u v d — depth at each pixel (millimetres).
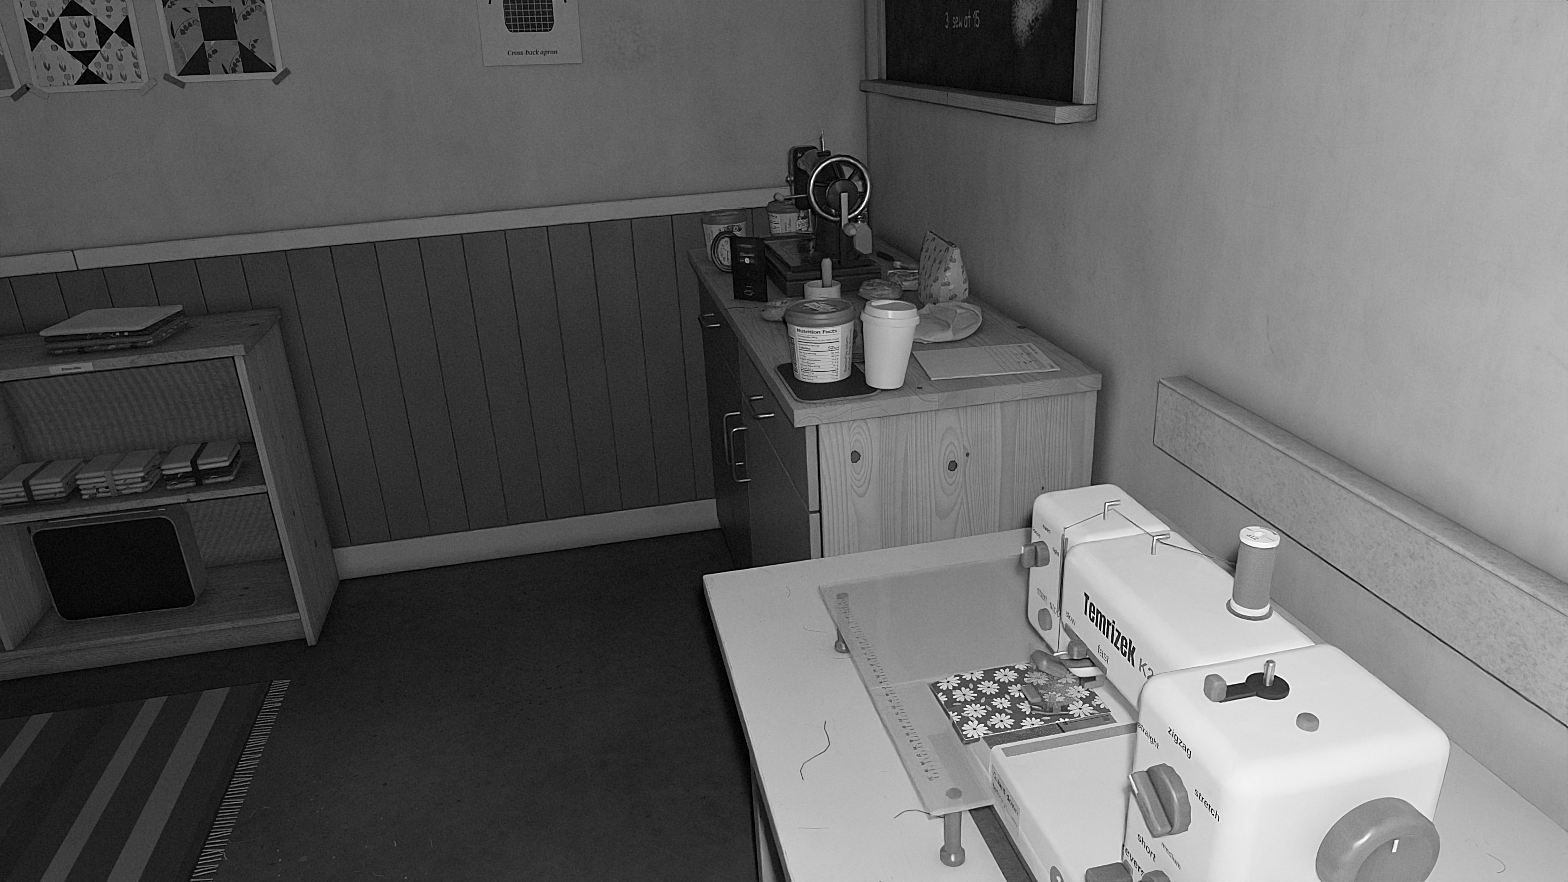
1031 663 987
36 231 2460
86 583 2540
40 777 2156
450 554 2962
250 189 2526
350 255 2621
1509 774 966
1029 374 1638
